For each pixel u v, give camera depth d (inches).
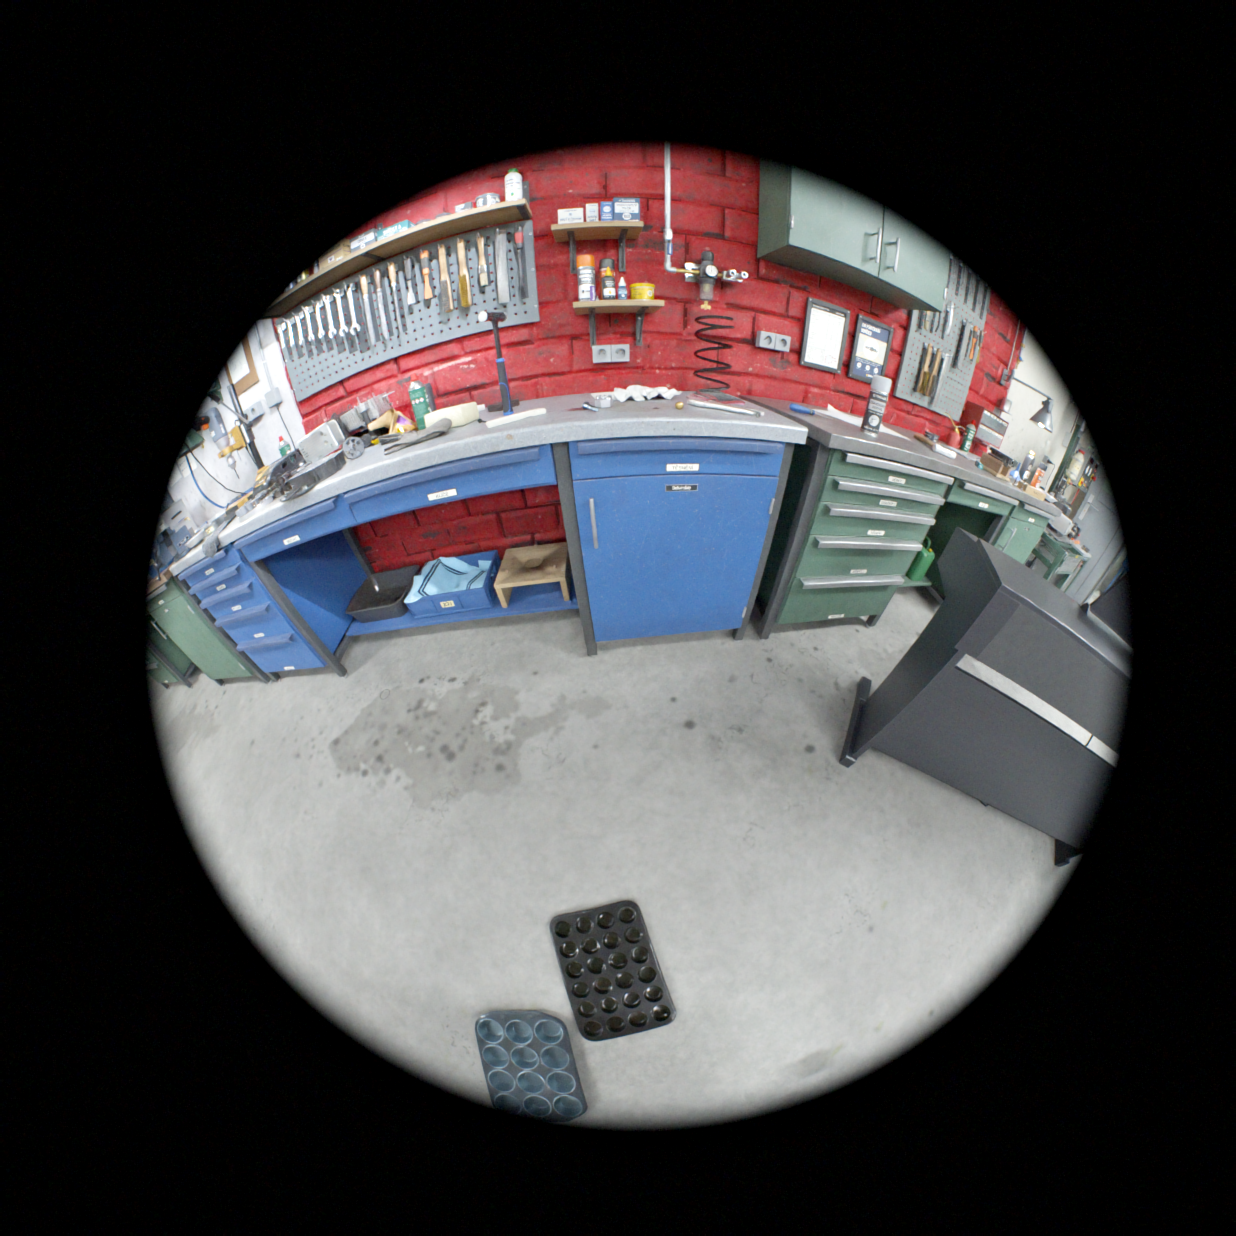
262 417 28.72
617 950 24.56
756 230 24.54
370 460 26.17
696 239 26.38
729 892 29.20
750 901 28.26
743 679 49.38
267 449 33.37
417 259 21.47
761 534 37.87
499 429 26.15
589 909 27.77
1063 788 16.81
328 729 41.05
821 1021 16.96
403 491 27.53
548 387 42.47
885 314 32.33
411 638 55.82
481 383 39.70
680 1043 17.39
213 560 22.71
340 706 44.41
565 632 56.51
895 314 31.86
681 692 48.00
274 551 27.08
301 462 30.43
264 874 21.93
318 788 33.79
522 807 36.16
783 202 17.08
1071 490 50.90
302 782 33.81
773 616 50.03
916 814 32.16
